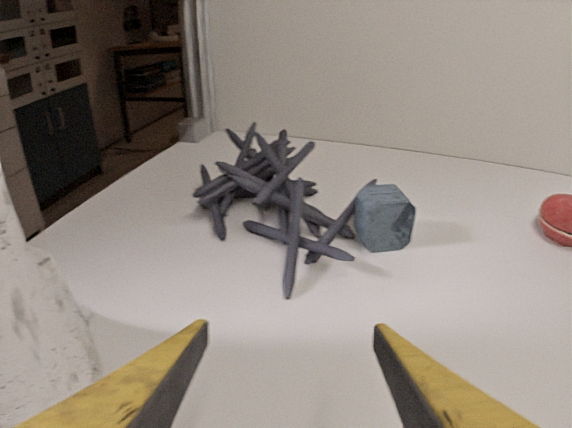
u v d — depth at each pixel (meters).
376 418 0.228
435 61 0.563
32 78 1.663
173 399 0.104
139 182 0.546
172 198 0.500
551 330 0.280
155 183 0.542
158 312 0.317
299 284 0.350
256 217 0.455
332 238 0.387
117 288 0.343
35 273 0.208
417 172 0.565
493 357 0.264
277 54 0.643
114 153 2.668
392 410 0.233
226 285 0.349
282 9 0.602
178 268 0.371
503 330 0.287
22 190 1.436
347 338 0.292
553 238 0.389
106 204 0.489
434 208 0.469
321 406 0.239
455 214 0.455
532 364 0.252
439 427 0.076
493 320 0.298
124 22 2.416
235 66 0.677
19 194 1.422
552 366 0.247
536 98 0.531
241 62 0.670
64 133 1.957
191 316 0.314
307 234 0.422
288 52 0.635
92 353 0.258
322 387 0.252
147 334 0.295
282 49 0.636
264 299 0.333
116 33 2.609
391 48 0.577
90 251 0.395
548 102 0.526
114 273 0.363
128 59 2.810
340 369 0.266
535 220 0.439
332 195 0.502
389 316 0.311
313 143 0.470
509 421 0.072
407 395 0.101
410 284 0.346
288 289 0.332
